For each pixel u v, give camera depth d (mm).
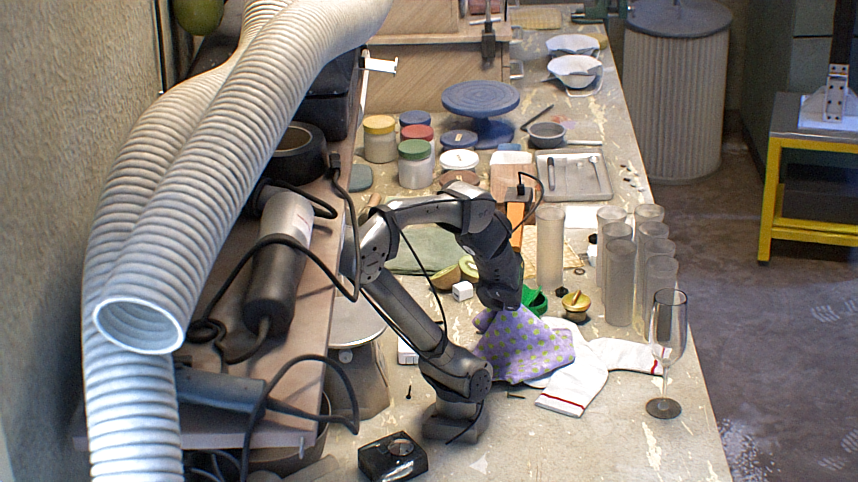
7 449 1246
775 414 3746
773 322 4140
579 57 3459
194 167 1314
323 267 1648
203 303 1636
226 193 1314
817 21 4364
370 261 1915
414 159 2935
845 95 4196
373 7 1837
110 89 1656
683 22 4736
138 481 1210
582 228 2799
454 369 2153
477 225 2064
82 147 1527
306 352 1539
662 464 2138
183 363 1472
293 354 1536
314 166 1898
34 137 1356
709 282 4351
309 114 1989
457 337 2466
